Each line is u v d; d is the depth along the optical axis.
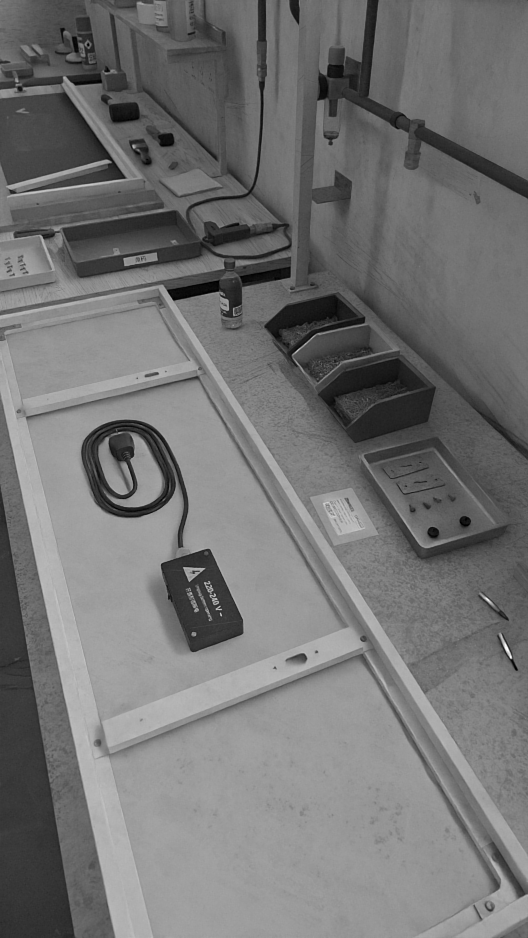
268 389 1.179
